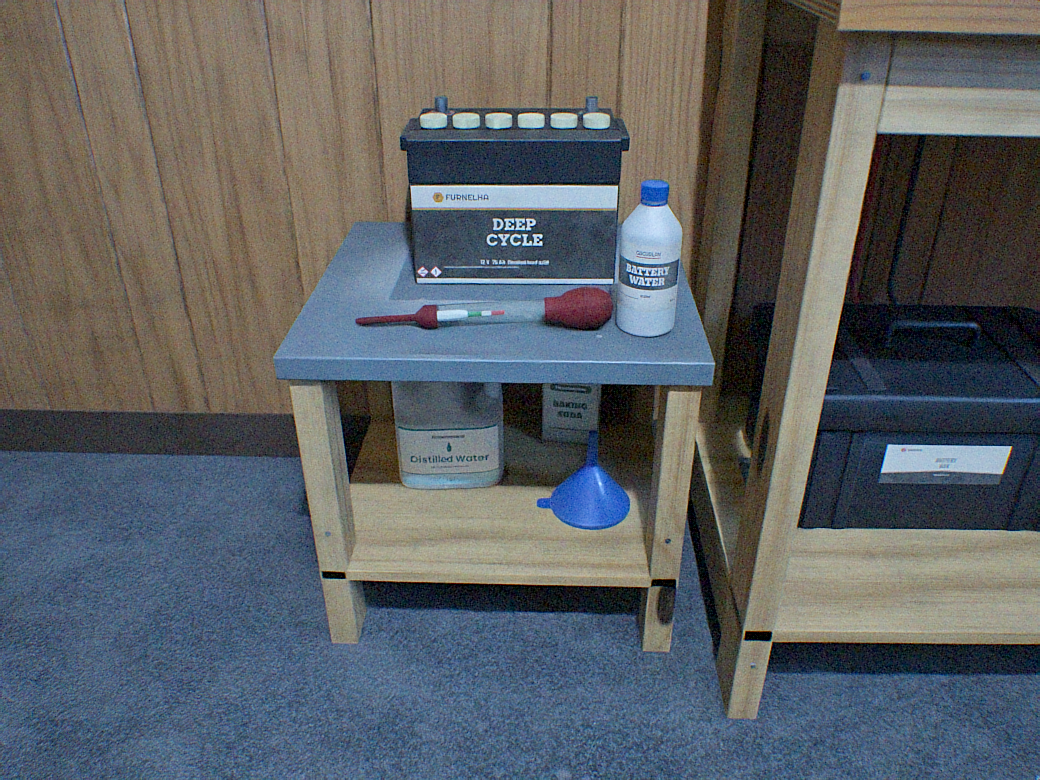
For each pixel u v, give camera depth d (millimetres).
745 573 986
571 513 1190
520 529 1185
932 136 1243
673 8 1170
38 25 1208
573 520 1187
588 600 1257
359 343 971
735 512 1179
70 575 1302
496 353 949
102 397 1530
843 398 1028
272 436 1553
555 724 1068
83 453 1590
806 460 867
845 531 1142
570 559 1131
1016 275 1347
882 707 1084
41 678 1127
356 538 1164
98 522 1414
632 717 1076
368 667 1148
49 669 1141
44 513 1434
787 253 831
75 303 1436
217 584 1287
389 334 990
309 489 1048
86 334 1465
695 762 1018
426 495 1252
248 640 1189
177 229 1362
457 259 1094
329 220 1345
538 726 1065
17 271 1409
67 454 1587
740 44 1086
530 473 1298
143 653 1167
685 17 1175
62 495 1477
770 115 1238
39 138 1293
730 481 1241
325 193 1323
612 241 1078
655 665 1149
